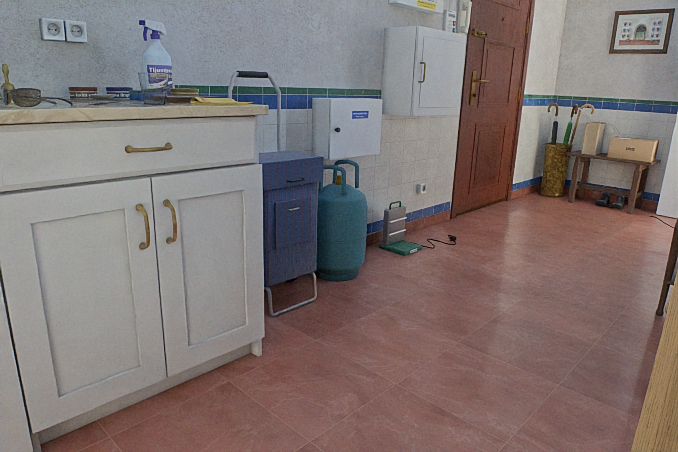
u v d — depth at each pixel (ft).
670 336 3.195
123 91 5.372
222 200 4.895
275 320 6.704
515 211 13.197
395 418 4.792
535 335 6.513
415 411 4.906
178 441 4.372
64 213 3.802
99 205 3.990
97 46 5.475
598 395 5.235
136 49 5.800
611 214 13.244
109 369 4.393
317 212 7.803
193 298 4.896
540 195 15.351
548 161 15.024
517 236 10.935
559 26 14.615
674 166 12.833
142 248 4.351
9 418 3.809
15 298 3.670
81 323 4.115
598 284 8.323
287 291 7.651
